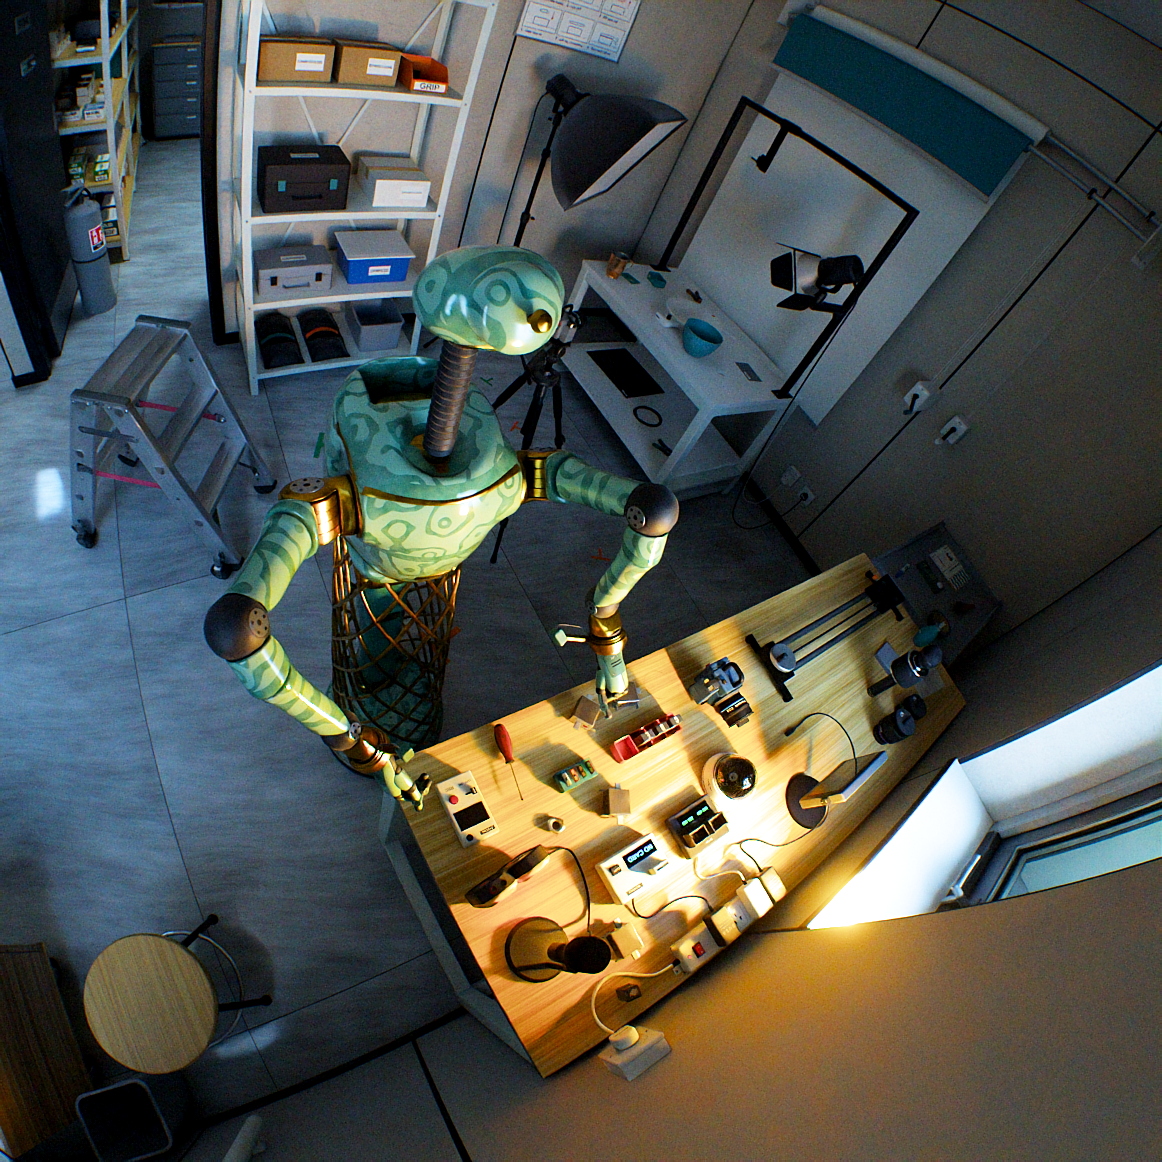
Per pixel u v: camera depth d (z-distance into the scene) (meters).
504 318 0.507
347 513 0.740
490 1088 0.780
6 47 1.048
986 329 1.882
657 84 2.391
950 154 1.611
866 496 2.603
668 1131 0.463
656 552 0.777
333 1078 1.136
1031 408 1.823
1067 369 1.654
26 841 1.190
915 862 0.961
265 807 1.555
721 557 2.826
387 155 2.165
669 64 2.303
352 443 0.740
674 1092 0.542
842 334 2.381
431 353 2.978
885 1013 0.472
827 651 1.438
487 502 0.799
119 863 1.288
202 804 1.484
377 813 1.671
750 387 2.397
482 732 1.025
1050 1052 0.268
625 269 2.686
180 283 2.687
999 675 1.586
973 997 0.400
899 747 1.339
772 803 1.133
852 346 2.359
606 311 3.785
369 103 1.910
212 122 1.628
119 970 0.850
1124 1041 0.223
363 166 2.007
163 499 1.977
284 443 2.327
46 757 1.344
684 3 2.004
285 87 1.392
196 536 1.951
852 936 0.703
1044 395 1.762
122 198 2.765
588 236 3.149
